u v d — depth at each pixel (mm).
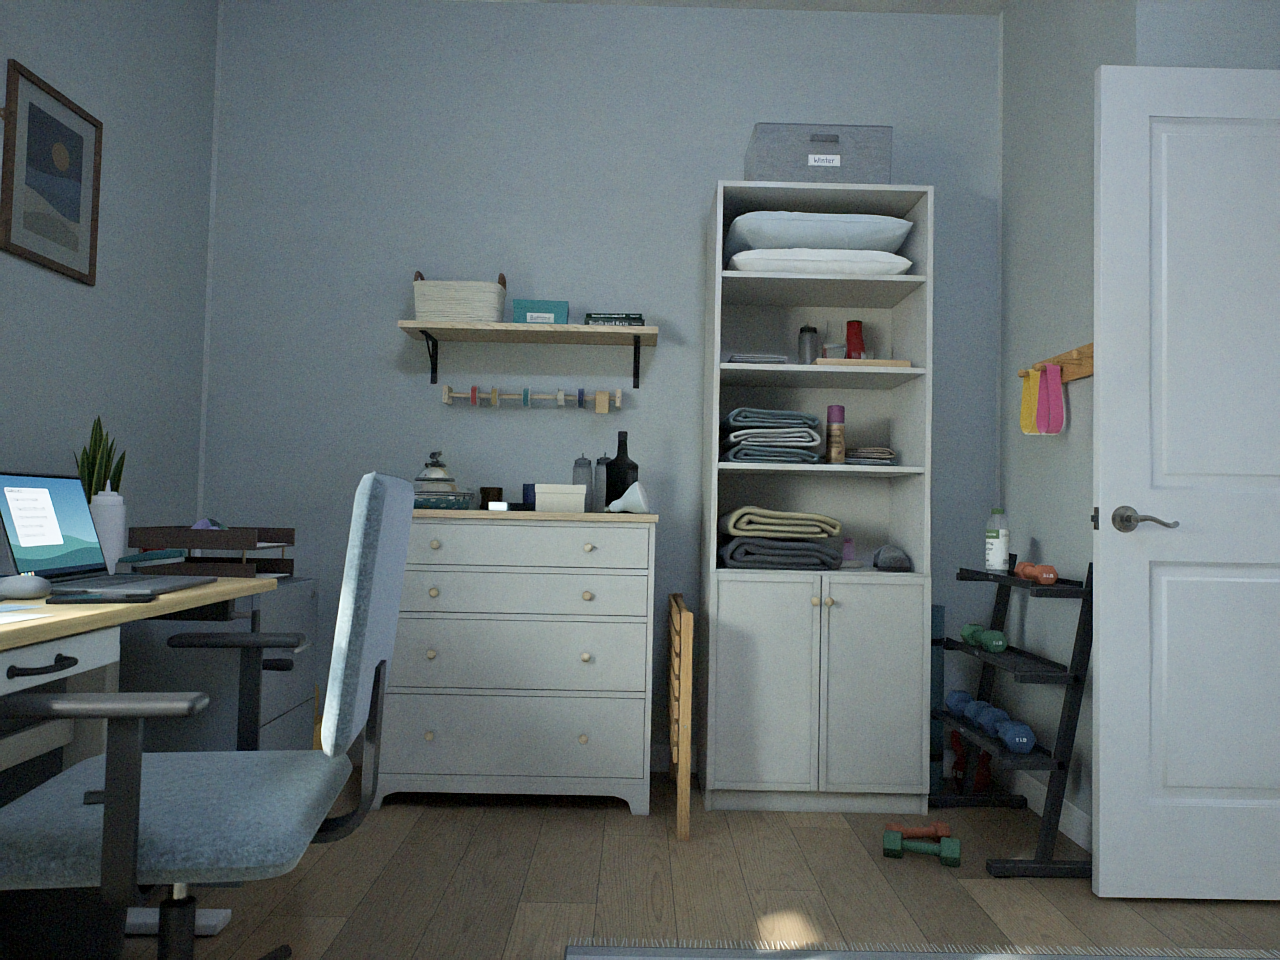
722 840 2488
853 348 3069
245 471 3168
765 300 3103
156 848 1156
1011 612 3033
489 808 2708
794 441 2826
